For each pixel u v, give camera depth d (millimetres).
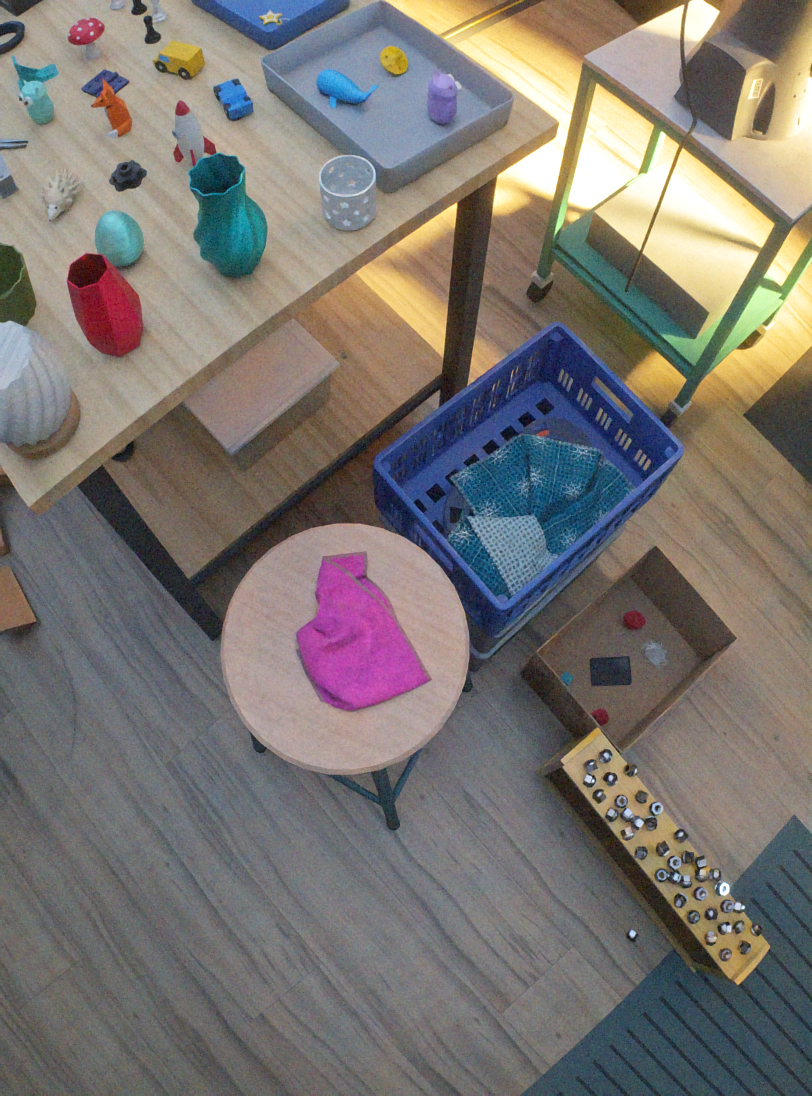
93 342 848
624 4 2303
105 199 959
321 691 1032
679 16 1335
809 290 1993
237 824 1594
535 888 1556
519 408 1457
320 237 935
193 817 1597
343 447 1600
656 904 1476
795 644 1704
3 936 1511
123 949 1512
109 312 809
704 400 1885
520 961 1511
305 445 1602
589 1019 1473
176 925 1530
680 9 1343
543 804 1606
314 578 1080
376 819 1598
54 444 836
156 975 1498
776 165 1213
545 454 1375
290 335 1507
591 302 1966
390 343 1672
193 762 1631
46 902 1537
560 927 1531
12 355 739
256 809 1603
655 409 1876
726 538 1778
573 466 1372
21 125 1009
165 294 911
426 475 1417
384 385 1642
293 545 1094
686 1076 1424
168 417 1622
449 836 1588
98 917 1531
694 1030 1454
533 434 1394
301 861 1572
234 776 1623
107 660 1694
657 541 1776
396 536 1099
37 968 1493
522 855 1576
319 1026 1472
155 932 1525
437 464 1423
